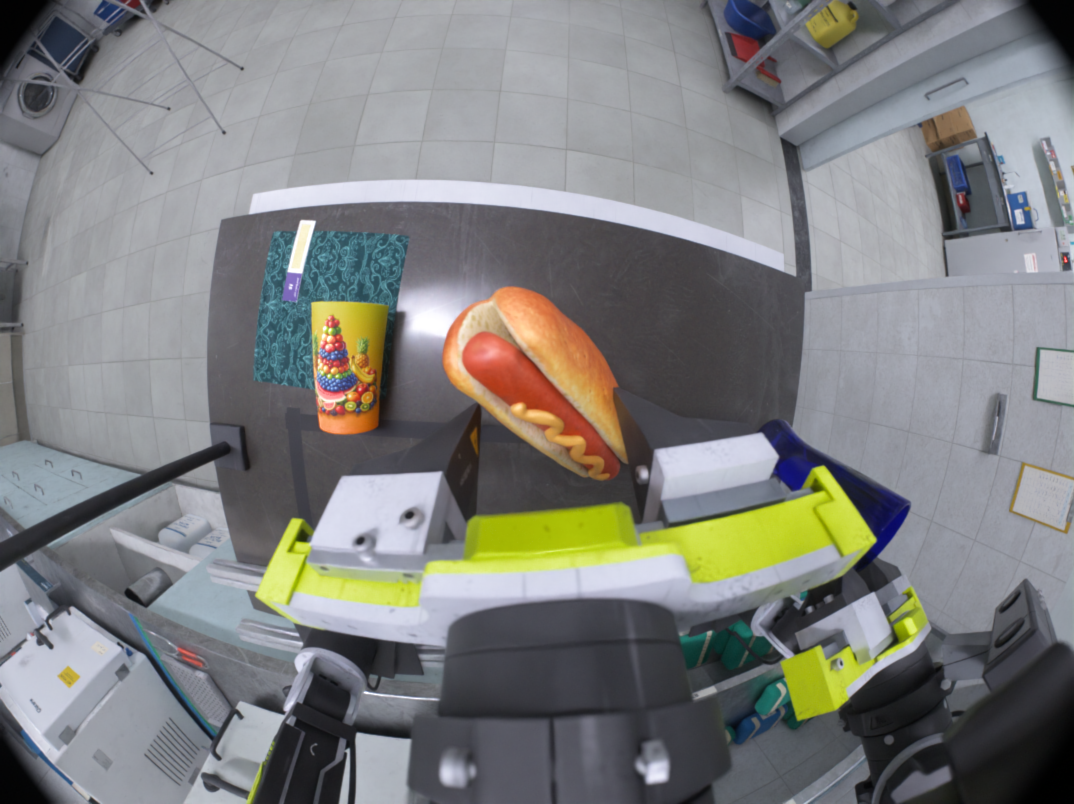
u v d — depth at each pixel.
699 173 1.233
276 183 0.979
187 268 0.951
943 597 0.500
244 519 0.342
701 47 1.113
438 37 0.956
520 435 0.154
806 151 1.232
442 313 0.348
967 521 0.490
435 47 0.967
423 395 0.358
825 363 1.237
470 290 0.349
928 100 0.418
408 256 0.333
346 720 0.204
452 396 0.363
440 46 0.970
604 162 1.174
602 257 0.364
